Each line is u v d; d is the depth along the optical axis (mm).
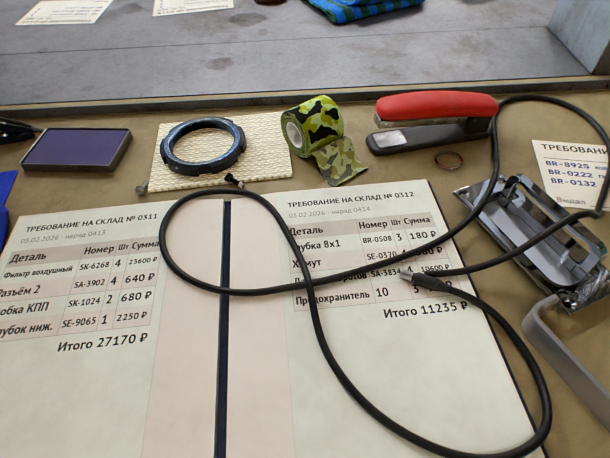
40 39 694
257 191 436
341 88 563
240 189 417
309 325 319
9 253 375
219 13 734
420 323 318
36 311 334
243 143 468
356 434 268
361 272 345
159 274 352
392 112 425
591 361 306
